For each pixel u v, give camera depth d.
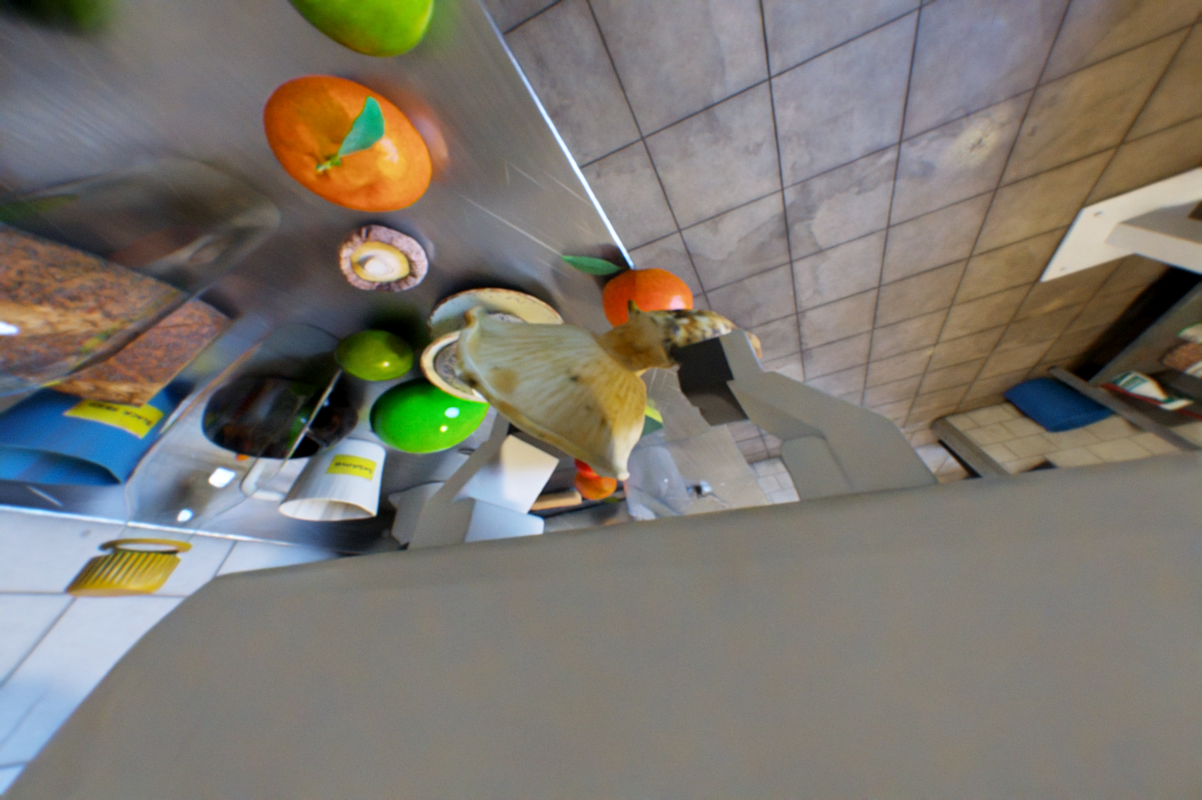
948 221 1.199
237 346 0.318
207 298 0.276
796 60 0.805
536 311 0.310
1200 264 1.135
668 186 0.999
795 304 1.439
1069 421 2.174
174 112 0.187
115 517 0.404
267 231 0.241
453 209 0.243
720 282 1.299
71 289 0.217
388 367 0.293
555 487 0.681
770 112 0.882
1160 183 1.160
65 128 0.187
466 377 0.062
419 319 0.317
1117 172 1.124
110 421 0.300
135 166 0.204
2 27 0.158
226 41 0.169
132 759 0.054
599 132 0.874
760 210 1.089
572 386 0.069
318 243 0.252
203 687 0.057
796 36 0.772
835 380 1.944
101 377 0.243
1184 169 1.142
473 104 0.199
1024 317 1.680
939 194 1.115
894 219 1.169
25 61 0.167
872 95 0.877
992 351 1.889
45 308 0.214
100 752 0.057
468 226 0.254
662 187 1.002
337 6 0.131
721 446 0.615
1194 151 1.096
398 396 0.316
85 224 0.225
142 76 0.175
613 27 0.728
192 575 0.443
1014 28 0.803
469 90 0.194
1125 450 2.039
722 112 0.870
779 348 1.656
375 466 0.461
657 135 0.894
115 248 0.239
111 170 0.204
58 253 0.218
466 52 0.182
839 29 0.770
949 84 0.877
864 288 1.407
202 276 0.261
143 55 0.170
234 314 0.291
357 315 0.305
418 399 0.316
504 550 0.051
